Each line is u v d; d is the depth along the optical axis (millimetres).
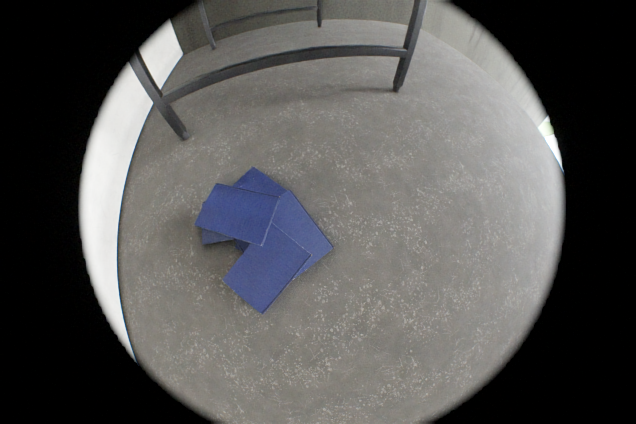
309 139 626
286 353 367
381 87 780
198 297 413
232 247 473
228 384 315
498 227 494
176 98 471
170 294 408
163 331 357
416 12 387
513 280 412
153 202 527
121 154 537
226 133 648
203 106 738
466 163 601
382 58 944
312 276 447
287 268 404
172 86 891
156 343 334
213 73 465
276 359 359
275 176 564
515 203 533
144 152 635
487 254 458
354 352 369
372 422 269
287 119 671
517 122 801
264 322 397
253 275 394
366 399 309
